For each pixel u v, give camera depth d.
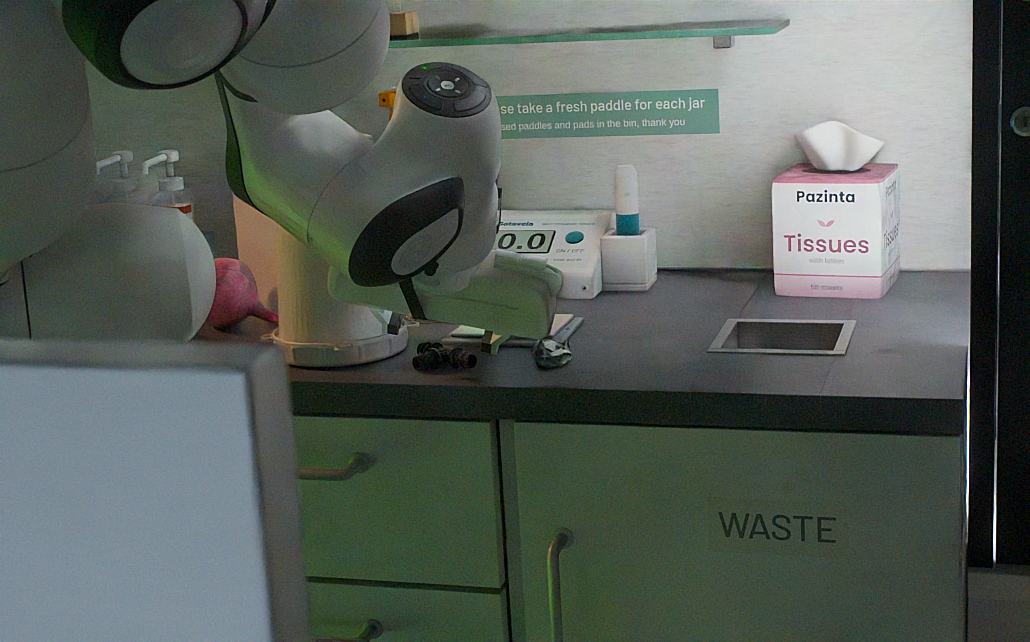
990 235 1.415
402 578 1.526
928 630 1.393
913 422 1.352
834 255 1.692
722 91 1.822
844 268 1.691
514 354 1.555
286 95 1.038
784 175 1.717
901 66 1.761
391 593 1.533
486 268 1.397
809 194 1.687
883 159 1.790
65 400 0.279
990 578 1.475
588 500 1.453
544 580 1.485
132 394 0.275
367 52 1.033
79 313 1.100
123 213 1.128
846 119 1.791
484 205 1.318
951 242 1.790
